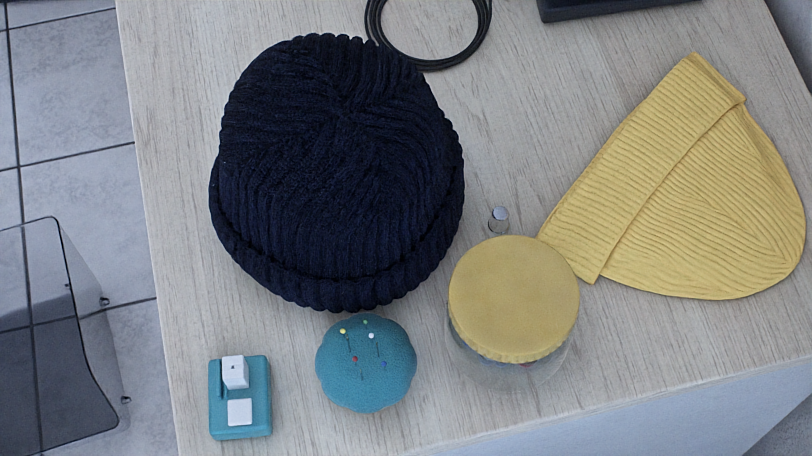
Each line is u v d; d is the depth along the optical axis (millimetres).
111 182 1752
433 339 821
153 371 1601
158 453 1544
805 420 1160
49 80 1846
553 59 937
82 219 1721
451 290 747
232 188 752
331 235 721
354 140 694
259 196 724
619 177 857
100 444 1552
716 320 823
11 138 1794
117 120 1806
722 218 842
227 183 751
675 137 872
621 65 933
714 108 884
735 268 827
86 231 1711
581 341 818
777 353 810
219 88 931
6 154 1780
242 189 732
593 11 944
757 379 903
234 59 945
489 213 870
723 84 909
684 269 828
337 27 958
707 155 867
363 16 963
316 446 785
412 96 716
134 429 1561
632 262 831
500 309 740
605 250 828
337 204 706
